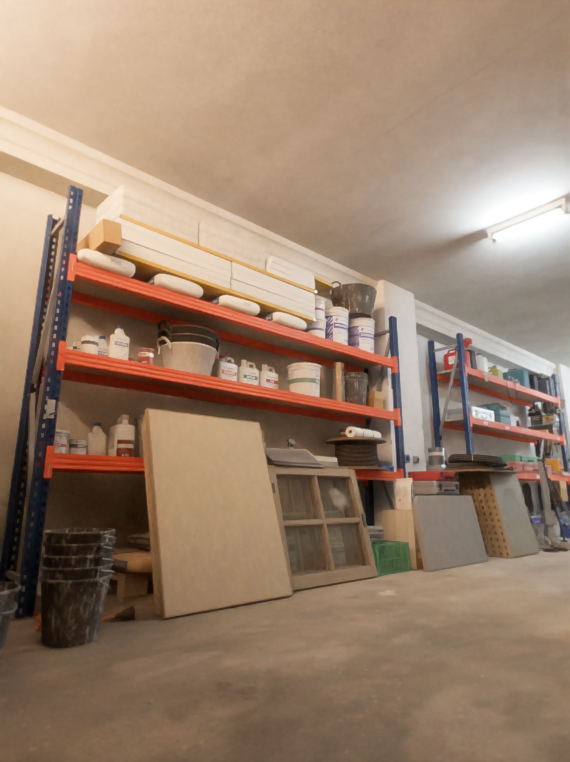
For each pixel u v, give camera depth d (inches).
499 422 245.90
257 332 156.58
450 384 232.19
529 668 65.68
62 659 68.89
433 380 238.78
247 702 54.70
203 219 153.33
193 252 132.10
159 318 140.66
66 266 109.35
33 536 95.18
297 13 92.81
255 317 145.16
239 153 130.81
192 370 129.94
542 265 193.95
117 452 115.32
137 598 107.90
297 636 80.39
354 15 93.17
